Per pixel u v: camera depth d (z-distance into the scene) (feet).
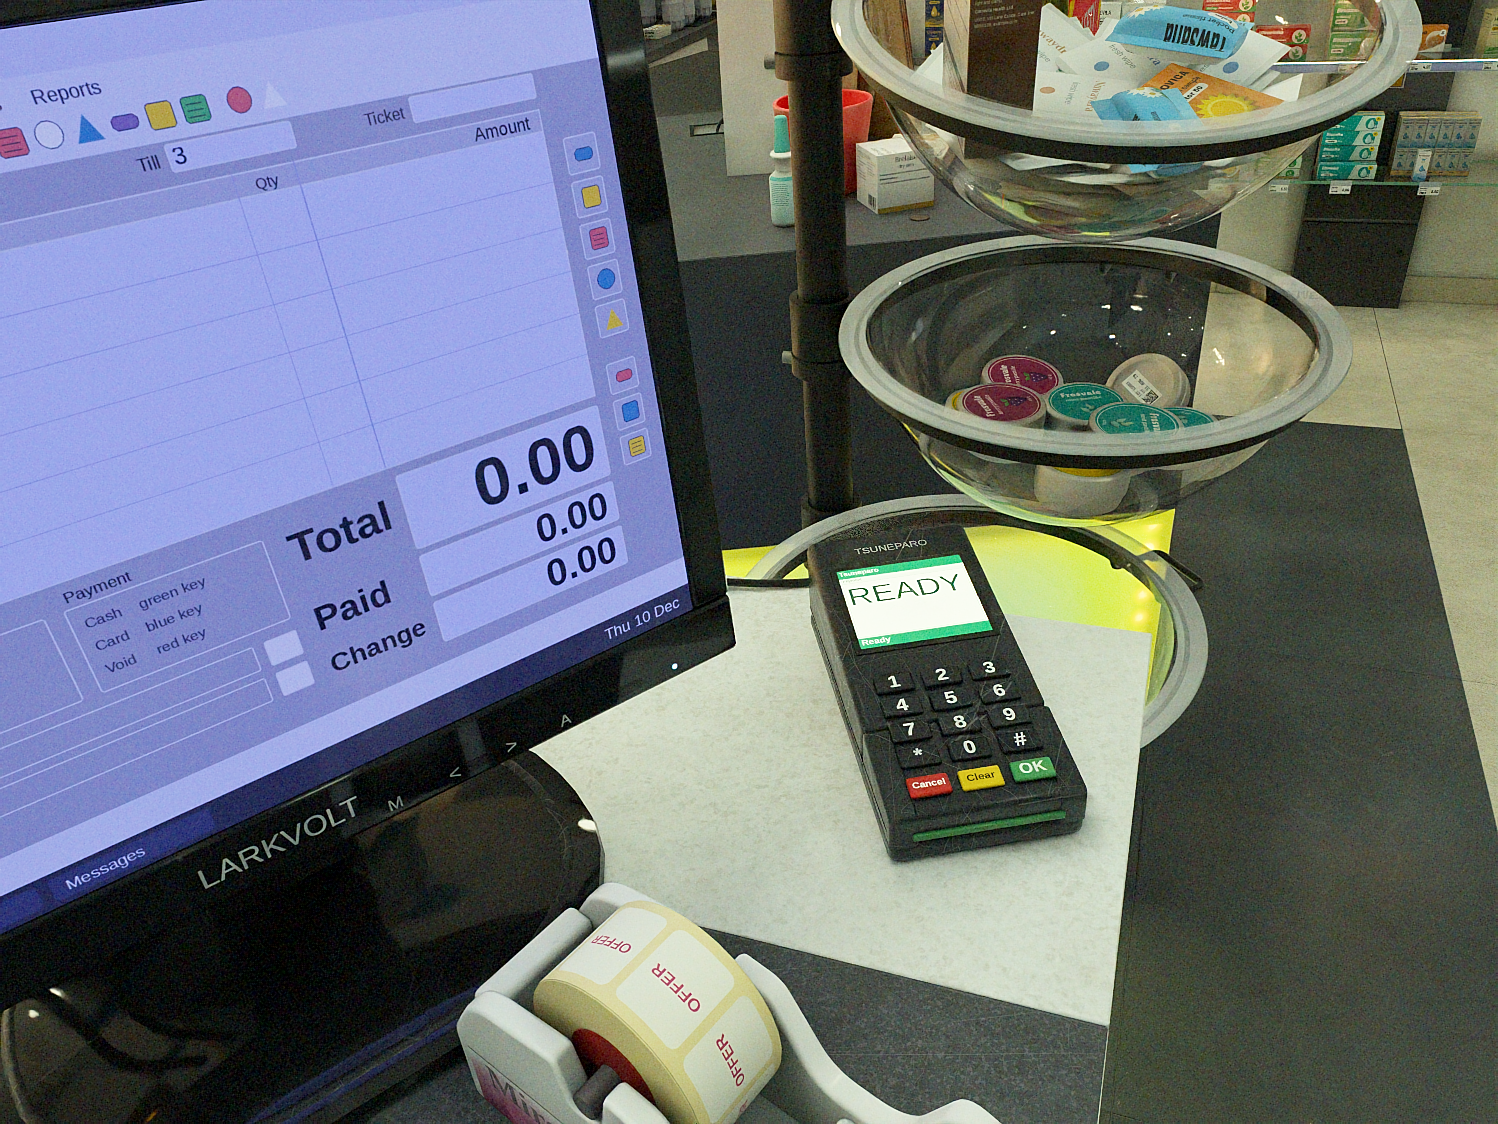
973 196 4.031
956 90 2.209
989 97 2.112
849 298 2.869
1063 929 1.400
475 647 1.286
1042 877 1.470
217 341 1.026
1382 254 10.957
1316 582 7.508
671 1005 1.044
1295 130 1.961
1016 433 2.569
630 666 1.416
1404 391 9.690
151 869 1.148
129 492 1.025
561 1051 1.079
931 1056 1.272
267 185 1.007
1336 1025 4.851
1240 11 9.914
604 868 1.540
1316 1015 4.897
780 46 2.551
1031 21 2.008
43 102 0.896
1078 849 1.505
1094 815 1.552
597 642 1.382
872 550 1.839
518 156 1.128
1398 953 5.121
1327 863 5.573
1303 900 5.401
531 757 1.696
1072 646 1.863
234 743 1.159
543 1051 1.079
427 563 1.217
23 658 1.020
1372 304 11.221
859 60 2.230
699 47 10.199
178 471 1.043
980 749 1.520
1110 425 2.534
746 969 1.138
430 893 1.453
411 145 1.066
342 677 1.204
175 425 1.029
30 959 1.106
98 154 0.928
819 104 2.597
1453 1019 4.832
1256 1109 4.572
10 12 0.861
